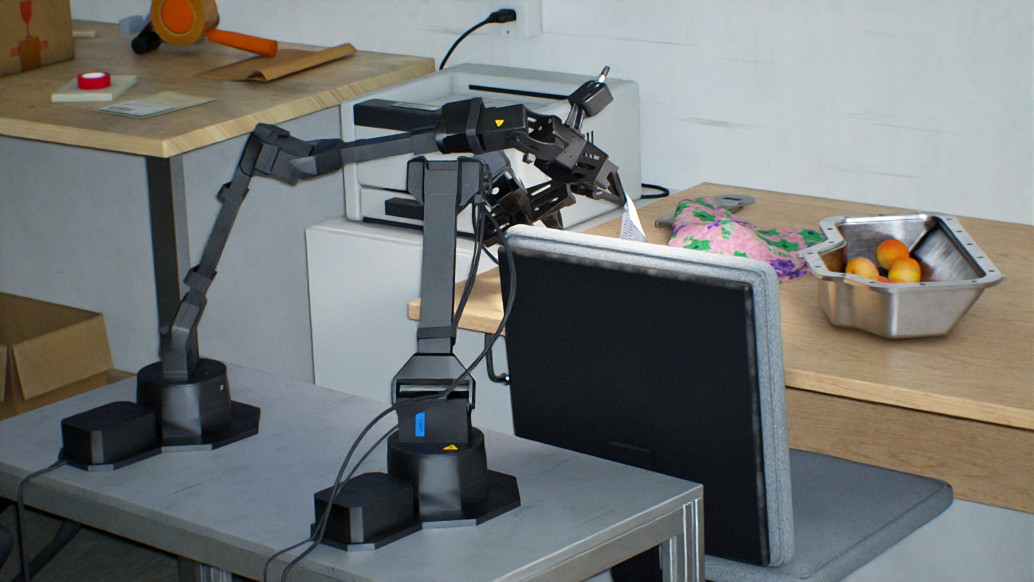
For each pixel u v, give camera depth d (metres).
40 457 3.734
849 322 3.747
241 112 4.494
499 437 3.741
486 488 3.491
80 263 5.532
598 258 3.666
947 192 4.331
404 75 4.796
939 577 4.516
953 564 4.494
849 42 4.368
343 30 4.977
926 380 3.546
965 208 4.319
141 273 5.437
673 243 4.083
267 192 5.185
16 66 4.867
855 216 4.005
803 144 4.465
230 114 4.483
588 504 3.483
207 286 3.748
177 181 4.396
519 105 3.679
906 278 3.863
